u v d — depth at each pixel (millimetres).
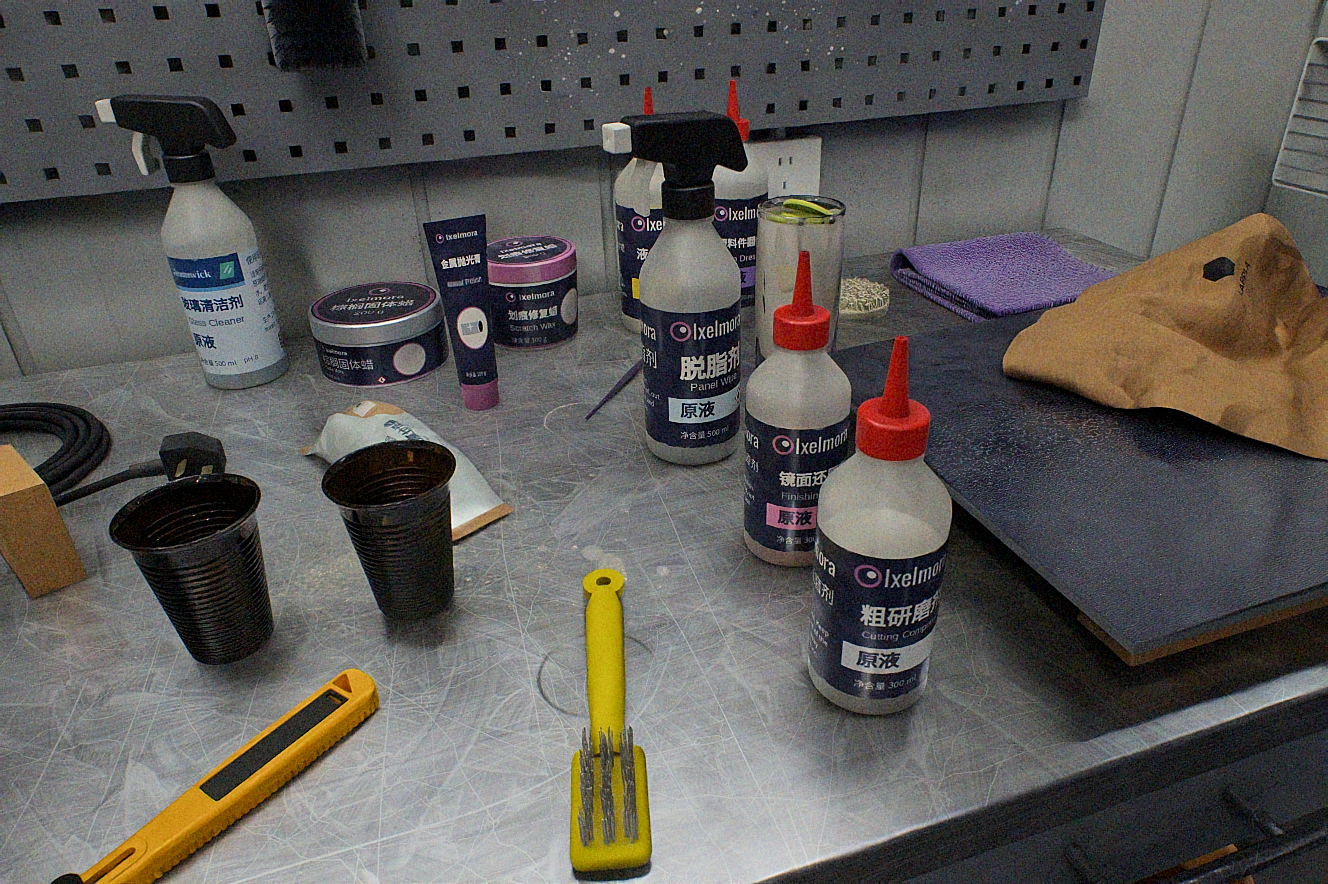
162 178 763
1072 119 1090
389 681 467
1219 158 1194
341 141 795
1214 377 569
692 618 503
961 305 886
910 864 390
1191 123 1152
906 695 432
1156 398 568
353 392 771
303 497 626
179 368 826
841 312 875
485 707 449
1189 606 433
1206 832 527
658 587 528
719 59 870
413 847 380
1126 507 504
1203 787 499
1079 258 1024
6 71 695
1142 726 426
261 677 472
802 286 477
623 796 368
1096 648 473
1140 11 1052
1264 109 1181
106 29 703
